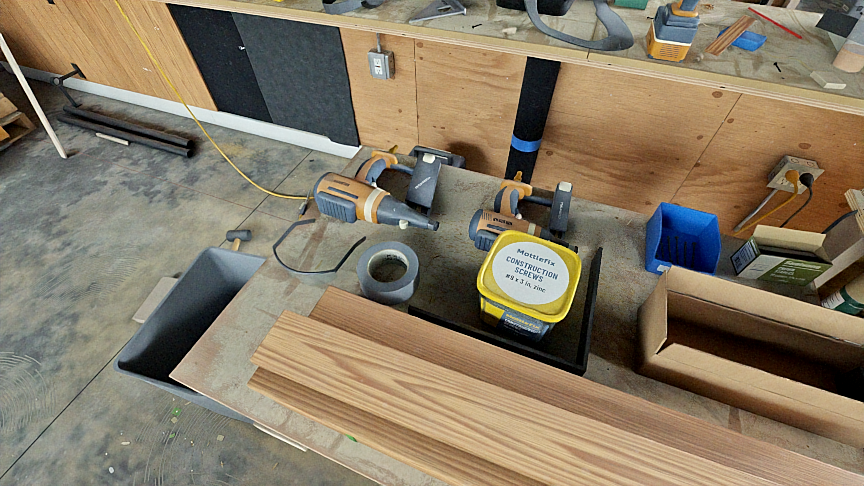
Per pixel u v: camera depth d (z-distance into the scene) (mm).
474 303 694
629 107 1397
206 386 600
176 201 1973
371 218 794
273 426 560
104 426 1253
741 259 719
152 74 2313
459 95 1635
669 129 1398
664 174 1537
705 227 764
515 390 510
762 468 443
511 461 440
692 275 584
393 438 473
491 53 1448
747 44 946
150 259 1722
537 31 1034
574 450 446
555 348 636
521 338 629
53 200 1994
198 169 2145
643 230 806
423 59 1574
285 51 1807
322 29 1643
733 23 1072
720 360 489
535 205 859
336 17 1139
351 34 1615
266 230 1831
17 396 1317
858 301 851
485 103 1615
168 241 1792
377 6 1158
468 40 1040
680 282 599
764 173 1378
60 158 2238
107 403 1303
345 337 545
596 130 1513
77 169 2165
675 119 1364
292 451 1204
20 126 2454
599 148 1565
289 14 1197
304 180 2068
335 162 2167
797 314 555
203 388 598
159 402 1305
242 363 624
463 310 685
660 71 914
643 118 1406
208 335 658
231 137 2346
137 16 1991
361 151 998
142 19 1994
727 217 1566
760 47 966
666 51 894
